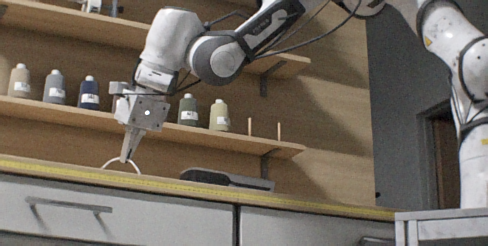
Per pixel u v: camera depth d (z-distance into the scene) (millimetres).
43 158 2403
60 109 2355
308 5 1969
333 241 1971
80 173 1743
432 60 5172
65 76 2507
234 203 1893
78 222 1717
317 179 2791
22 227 1662
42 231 1678
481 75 1791
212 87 2718
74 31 2504
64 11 2397
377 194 4979
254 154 2710
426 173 5142
